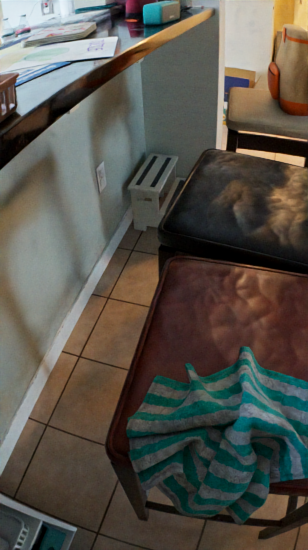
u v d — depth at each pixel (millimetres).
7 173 916
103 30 833
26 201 1035
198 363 528
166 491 431
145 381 513
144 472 420
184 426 423
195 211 757
